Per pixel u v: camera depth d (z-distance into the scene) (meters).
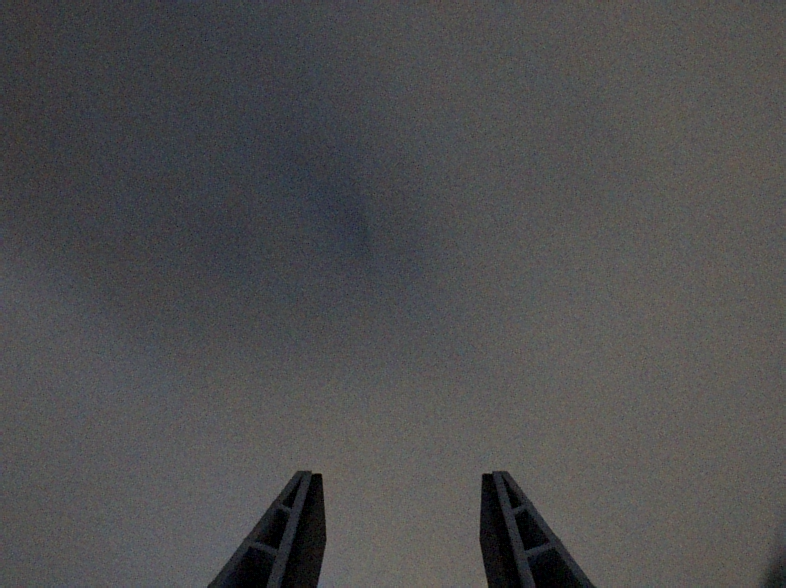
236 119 0.168
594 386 0.206
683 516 0.222
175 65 0.162
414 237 0.184
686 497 0.221
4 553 0.169
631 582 0.221
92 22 0.156
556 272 0.197
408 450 0.193
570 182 0.193
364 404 0.188
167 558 0.180
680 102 0.199
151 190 0.165
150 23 0.159
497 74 0.183
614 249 0.200
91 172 0.161
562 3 0.185
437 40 0.177
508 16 0.181
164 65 0.162
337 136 0.175
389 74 0.176
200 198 0.168
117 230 0.164
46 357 0.165
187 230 0.169
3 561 0.169
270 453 0.183
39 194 0.159
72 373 0.167
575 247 0.197
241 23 0.164
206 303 0.172
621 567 0.219
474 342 0.193
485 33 0.180
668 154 0.200
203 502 0.180
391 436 0.191
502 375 0.197
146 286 0.168
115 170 0.162
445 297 0.189
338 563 0.193
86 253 0.163
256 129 0.169
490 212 0.189
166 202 0.166
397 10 0.174
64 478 0.170
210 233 0.170
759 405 0.223
